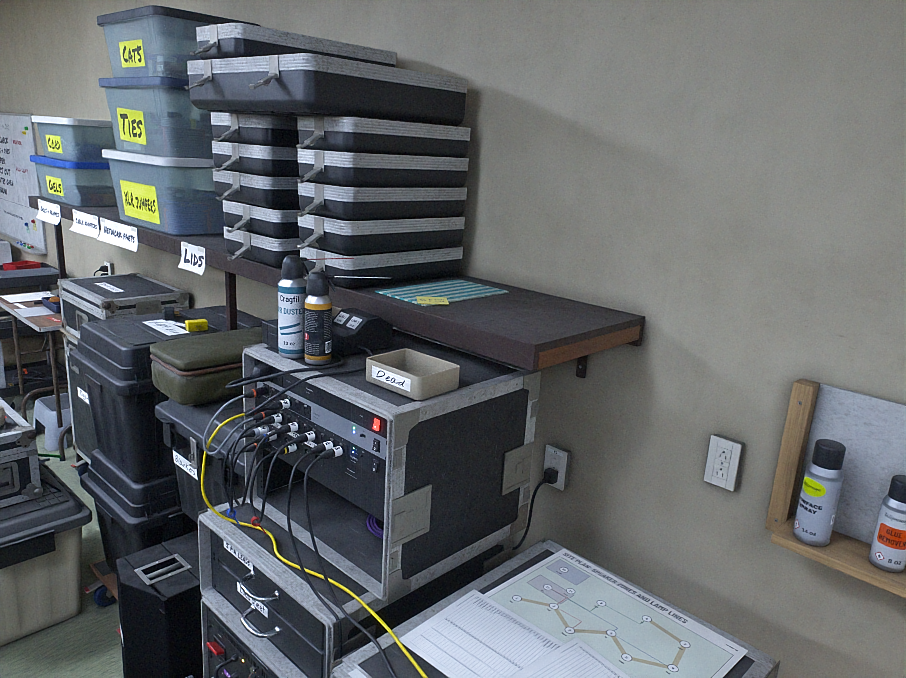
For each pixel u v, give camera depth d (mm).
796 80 1391
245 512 1682
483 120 1960
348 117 1636
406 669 1216
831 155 1367
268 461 1736
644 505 1784
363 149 1685
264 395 1620
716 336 1583
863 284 1363
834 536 1438
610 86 1672
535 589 1450
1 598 2469
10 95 4833
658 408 1713
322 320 1492
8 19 4608
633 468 1790
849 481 1424
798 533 1410
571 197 1795
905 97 1272
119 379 2247
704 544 1684
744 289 1523
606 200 1726
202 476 1561
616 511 1848
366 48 1987
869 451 1390
